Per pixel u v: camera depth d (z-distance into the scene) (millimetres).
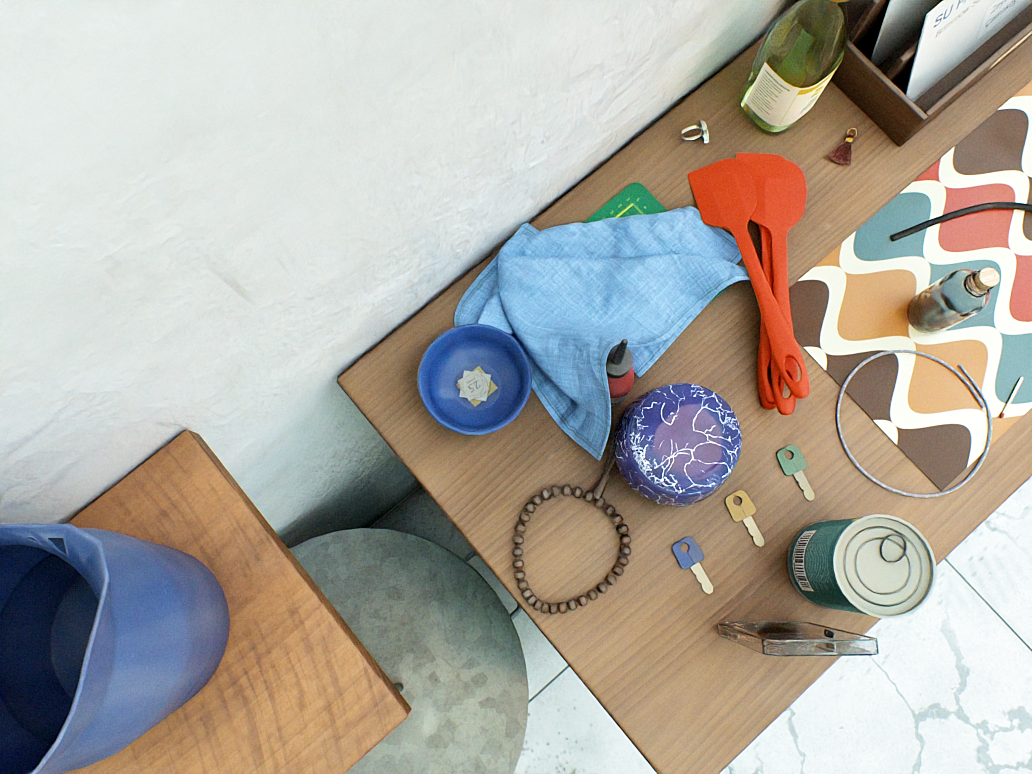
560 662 1500
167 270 432
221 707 560
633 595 691
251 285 506
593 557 698
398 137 487
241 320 534
